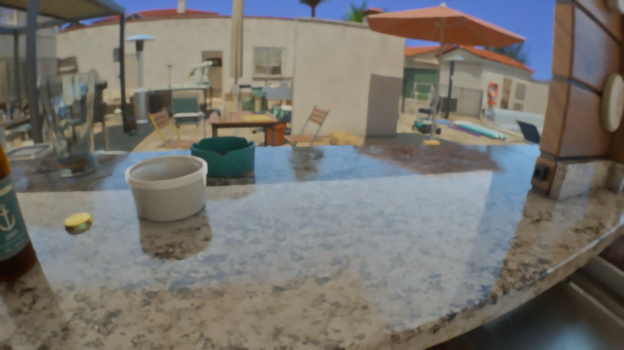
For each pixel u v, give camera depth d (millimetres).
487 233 271
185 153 498
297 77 5036
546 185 371
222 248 238
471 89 10279
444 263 226
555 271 205
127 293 171
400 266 224
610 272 289
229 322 162
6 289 136
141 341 136
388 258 235
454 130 7403
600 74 334
